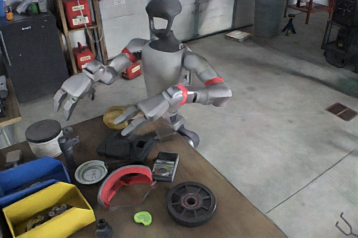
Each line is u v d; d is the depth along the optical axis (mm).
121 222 728
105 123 1027
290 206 1816
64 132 1026
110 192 802
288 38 4387
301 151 2248
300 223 1708
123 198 791
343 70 3450
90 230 709
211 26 4467
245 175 2046
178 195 773
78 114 2728
